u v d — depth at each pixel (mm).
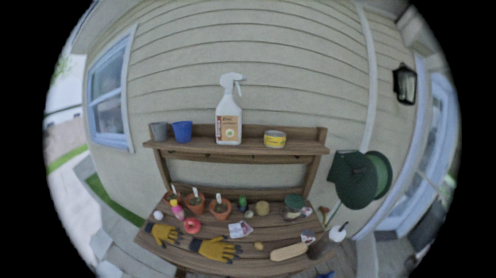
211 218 488
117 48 323
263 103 524
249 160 544
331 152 616
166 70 449
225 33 410
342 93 509
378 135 538
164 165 552
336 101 527
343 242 731
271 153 405
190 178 641
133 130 536
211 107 520
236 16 377
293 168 636
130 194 733
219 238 373
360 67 451
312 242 346
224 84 376
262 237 404
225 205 508
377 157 417
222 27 398
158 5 259
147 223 326
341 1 273
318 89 505
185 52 428
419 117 247
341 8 305
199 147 393
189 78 472
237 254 315
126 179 667
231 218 505
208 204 578
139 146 572
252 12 372
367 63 439
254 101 521
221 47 436
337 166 588
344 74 475
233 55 450
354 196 413
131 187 698
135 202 770
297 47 443
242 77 375
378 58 382
